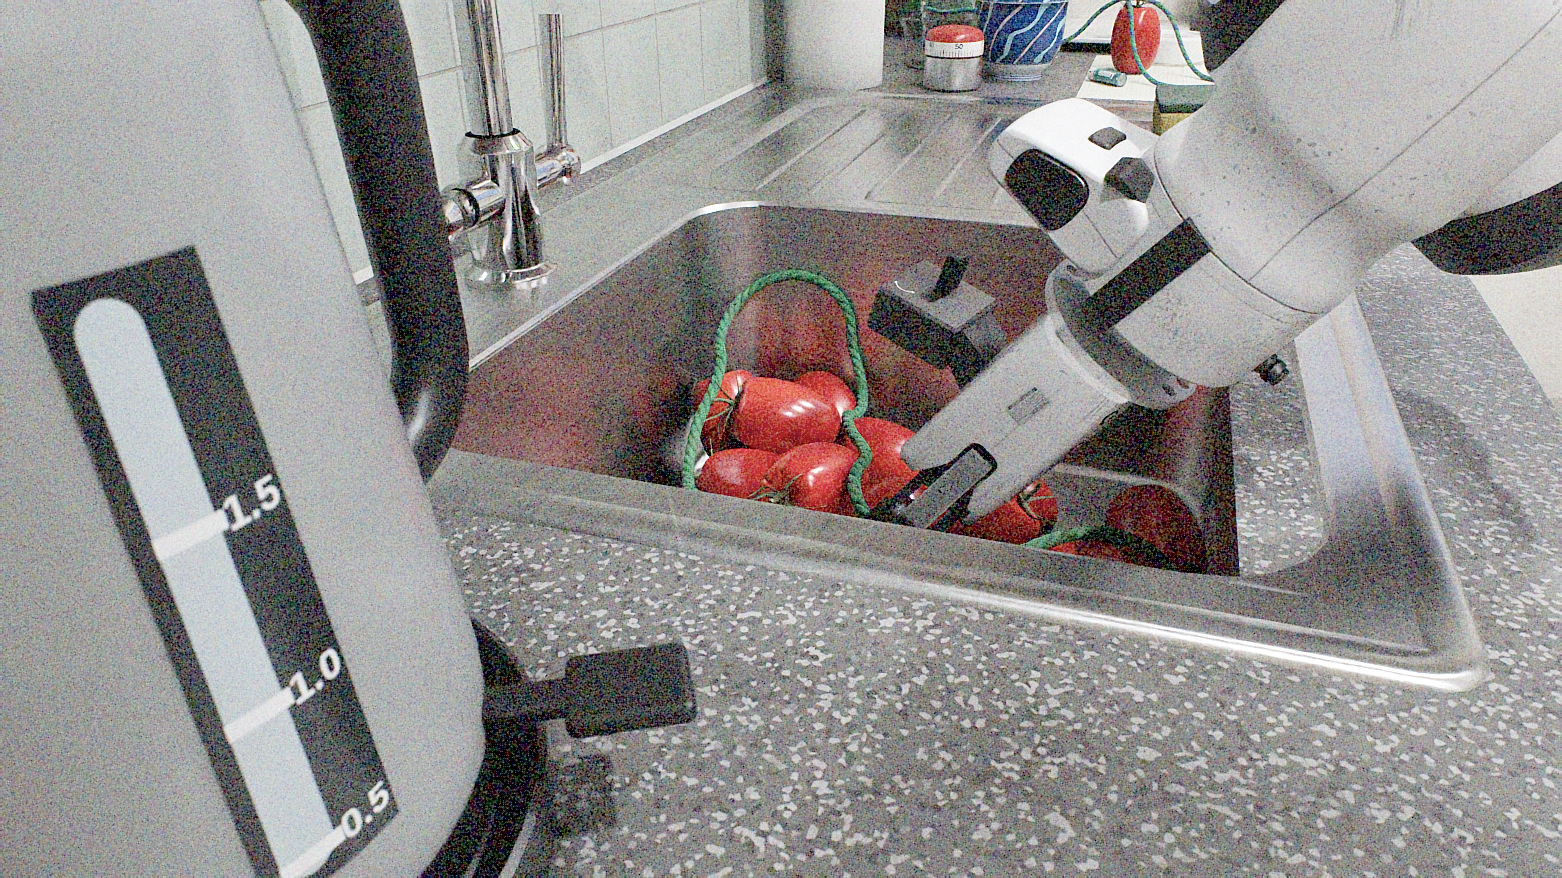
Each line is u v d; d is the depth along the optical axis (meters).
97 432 0.147
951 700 0.302
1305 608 0.333
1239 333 0.374
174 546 0.158
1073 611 0.332
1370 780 0.273
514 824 0.238
